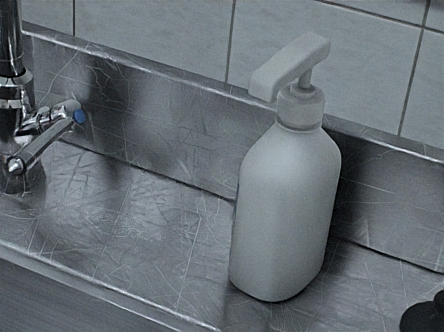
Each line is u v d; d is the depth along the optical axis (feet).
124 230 2.481
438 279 2.416
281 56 1.983
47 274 2.314
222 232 2.508
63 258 2.365
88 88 2.679
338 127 2.374
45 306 2.363
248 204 2.170
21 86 2.415
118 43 2.696
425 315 2.241
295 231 2.171
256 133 2.487
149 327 2.227
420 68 2.310
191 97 2.528
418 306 2.280
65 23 2.750
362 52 2.360
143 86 2.585
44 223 2.479
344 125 2.385
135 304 2.248
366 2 2.292
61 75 2.702
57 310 2.349
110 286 2.295
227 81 2.591
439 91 2.315
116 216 2.530
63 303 2.327
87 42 2.660
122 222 2.510
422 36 2.272
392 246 2.459
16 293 2.391
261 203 2.142
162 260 2.389
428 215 2.365
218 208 2.599
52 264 2.350
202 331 2.189
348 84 2.421
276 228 2.158
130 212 2.550
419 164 2.308
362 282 2.381
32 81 2.451
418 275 2.423
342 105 2.458
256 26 2.464
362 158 2.374
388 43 2.317
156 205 2.587
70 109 2.391
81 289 2.279
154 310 2.236
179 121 2.585
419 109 2.363
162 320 2.209
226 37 2.522
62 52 2.659
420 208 2.366
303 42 2.028
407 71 2.329
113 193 2.618
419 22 2.255
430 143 2.394
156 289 2.294
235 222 2.241
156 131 2.639
